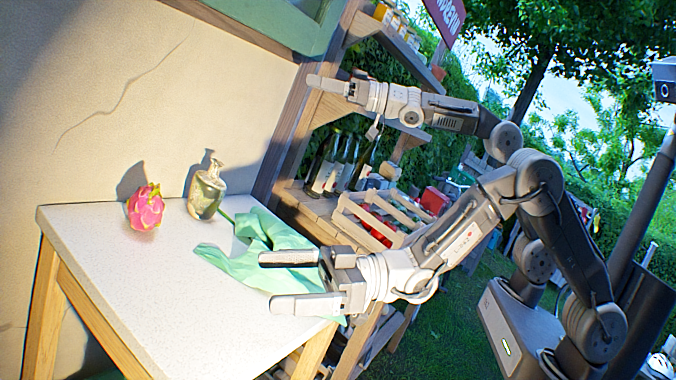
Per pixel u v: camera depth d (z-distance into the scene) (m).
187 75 0.928
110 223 0.802
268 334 0.794
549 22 4.595
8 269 0.697
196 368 0.617
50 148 0.692
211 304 0.776
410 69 2.310
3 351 0.744
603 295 0.722
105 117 0.778
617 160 17.915
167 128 0.944
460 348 3.602
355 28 1.552
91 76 0.711
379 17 1.634
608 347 0.722
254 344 0.746
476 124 1.055
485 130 1.060
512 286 1.175
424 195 2.648
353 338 1.562
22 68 0.586
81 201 0.804
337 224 1.598
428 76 2.267
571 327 0.769
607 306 0.714
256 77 1.153
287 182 1.669
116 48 0.734
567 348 0.808
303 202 1.631
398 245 1.509
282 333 0.821
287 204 1.672
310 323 0.907
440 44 2.781
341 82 1.047
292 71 1.292
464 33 6.519
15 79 0.582
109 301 0.625
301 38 1.118
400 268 0.719
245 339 0.744
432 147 4.801
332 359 2.011
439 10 2.270
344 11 1.554
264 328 0.803
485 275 6.386
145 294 0.691
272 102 1.273
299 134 1.633
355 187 2.185
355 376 2.018
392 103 1.053
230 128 1.151
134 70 0.793
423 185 5.684
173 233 0.911
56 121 0.682
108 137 0.804
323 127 2.493
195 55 0.923
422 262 0.730
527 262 1.088
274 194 1.680
